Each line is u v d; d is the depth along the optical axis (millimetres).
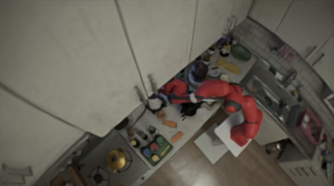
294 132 1148
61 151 506
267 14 863
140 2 305
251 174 1747
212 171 1834
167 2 362
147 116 1333
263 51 1428
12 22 127
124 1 273
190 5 438
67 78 306
